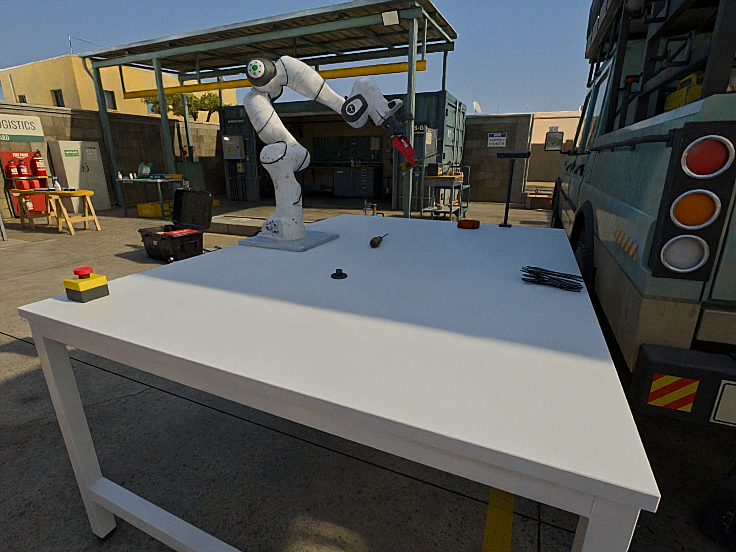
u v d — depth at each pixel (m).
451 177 5.773
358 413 0.542
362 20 5.564
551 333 0.774
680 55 2.029
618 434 0.489
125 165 9.269
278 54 8.083
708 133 0.787
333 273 1.156
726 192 0.802
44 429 1.602
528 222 6.877
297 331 0.782
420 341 0.740
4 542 1.123
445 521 1.202
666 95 2.153
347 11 5.515
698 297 0.880
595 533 0.452
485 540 1.141
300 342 0.736
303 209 8.568
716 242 0.832
